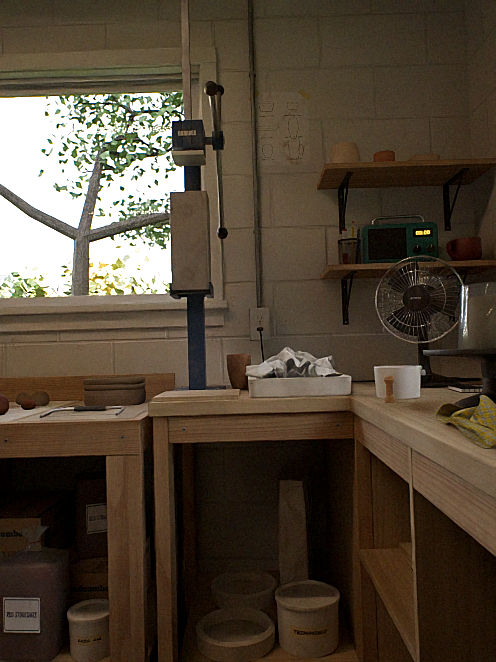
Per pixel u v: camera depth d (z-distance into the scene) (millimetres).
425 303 1641
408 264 1702
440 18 2110
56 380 2047
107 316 2063
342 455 1605
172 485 1457
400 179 1989
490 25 1894
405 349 2060
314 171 2091
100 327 2062
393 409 1091
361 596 1385
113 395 1770
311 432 1407
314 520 2039
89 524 1726
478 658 886
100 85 2197
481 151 1996
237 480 2047
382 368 1318
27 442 1403
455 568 892
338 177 1944
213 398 1418
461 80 2099
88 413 1567
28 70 2114
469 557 892
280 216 2085
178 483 2049
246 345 2067
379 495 1395
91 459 2056
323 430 1407
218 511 2044
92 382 1771
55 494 1906
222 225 1754
